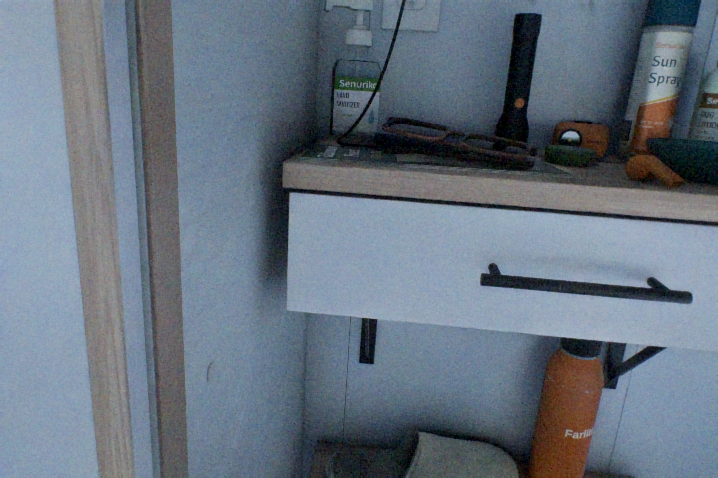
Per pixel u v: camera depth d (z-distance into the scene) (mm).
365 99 593
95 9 192
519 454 782
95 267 222
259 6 385
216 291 343
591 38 616
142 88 221
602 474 772
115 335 230
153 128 232
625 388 736
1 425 253
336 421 796
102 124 204
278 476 622
